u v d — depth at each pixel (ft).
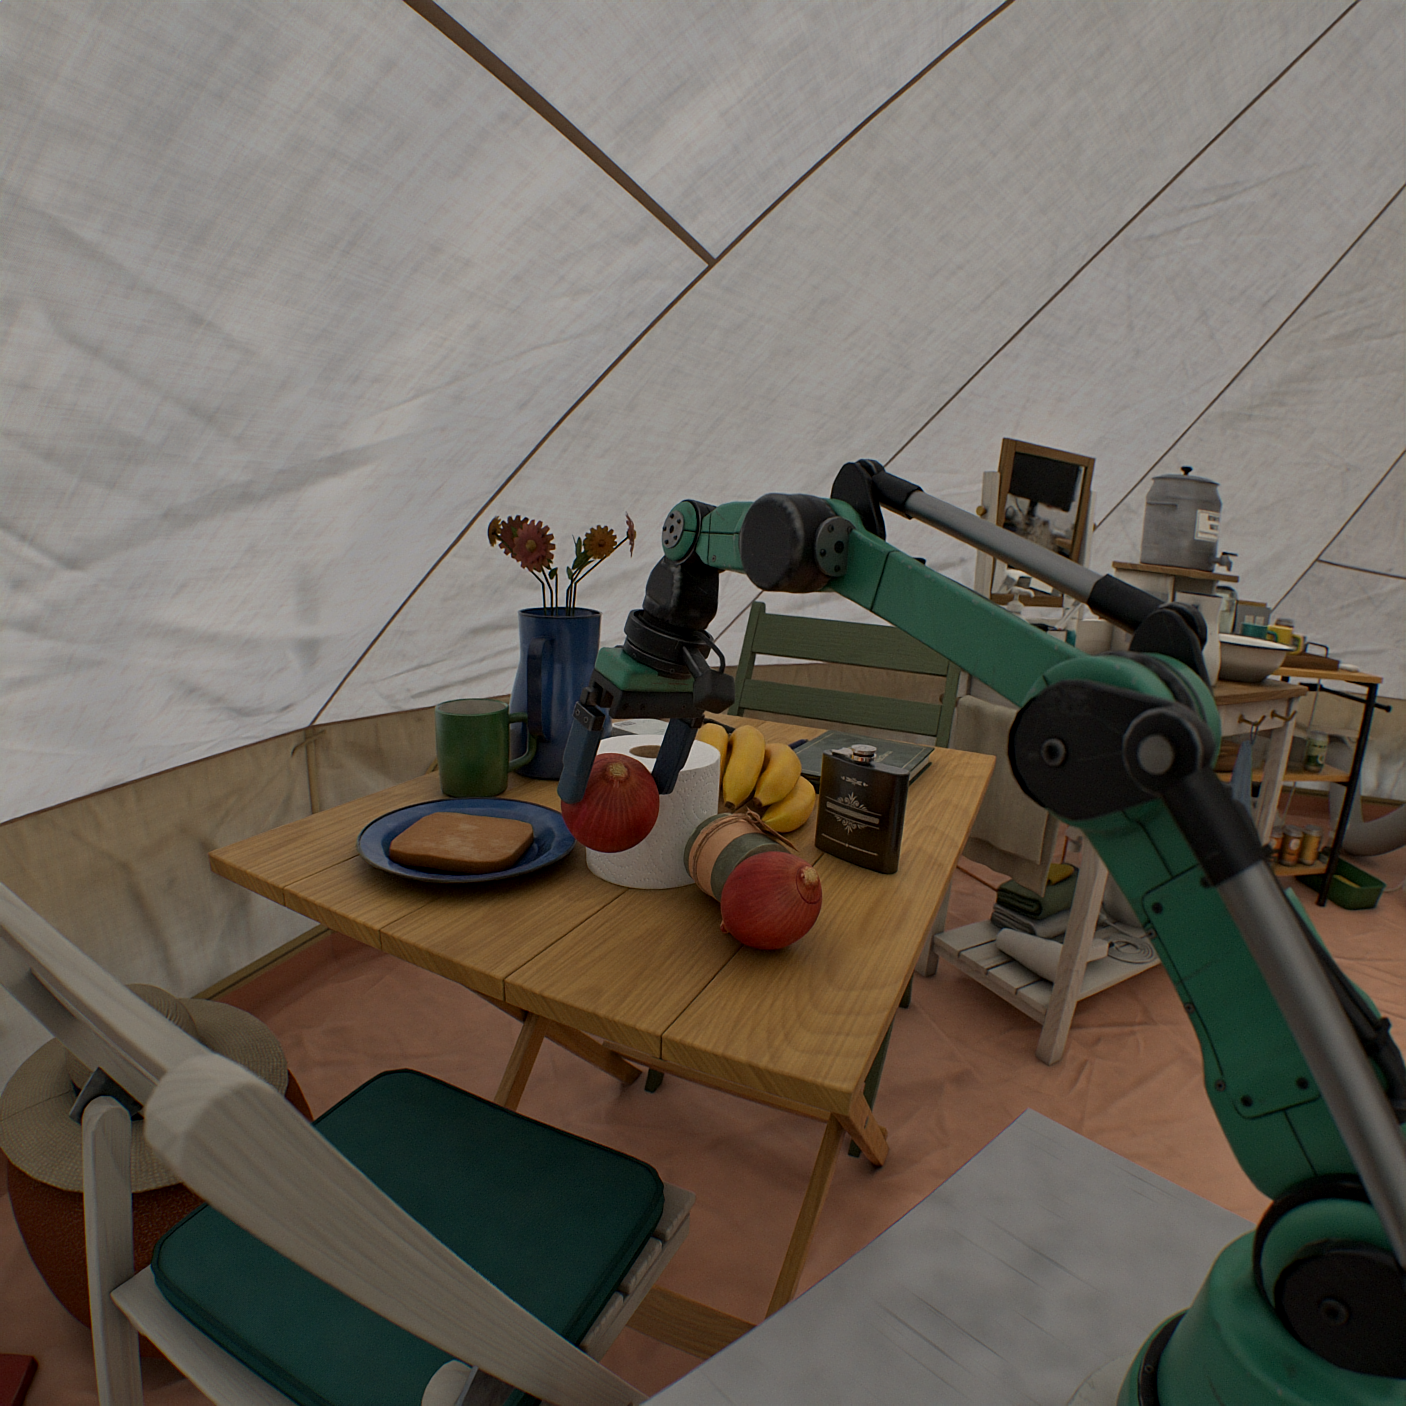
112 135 1.070
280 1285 1.452
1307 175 3.675
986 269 3.809
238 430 2.047
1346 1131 0.526
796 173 2.727
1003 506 5.216
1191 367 5.282
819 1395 1.058
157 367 1.637
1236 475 6.504
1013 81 2.626
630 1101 4.398
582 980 1.685
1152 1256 1.304
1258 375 5.477
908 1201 3.671
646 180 2.217
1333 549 7.410
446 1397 0.982
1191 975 0.776
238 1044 2.882
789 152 2.537
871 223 3.163
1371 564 7.338
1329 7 2.627
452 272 2.076
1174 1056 4.822
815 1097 1.395
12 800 2.920
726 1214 3.576
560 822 2.453
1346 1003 0.644
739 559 1.414
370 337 2.098
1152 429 5.960
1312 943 0.703
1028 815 4.648
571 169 1.970
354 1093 2.166
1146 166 3.451
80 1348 2.243
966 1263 1.330
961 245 3.530
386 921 1.856
